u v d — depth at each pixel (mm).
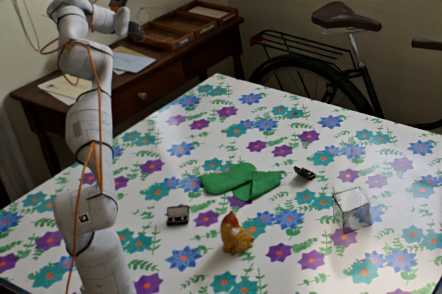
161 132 1955
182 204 1656
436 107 2754
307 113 2062
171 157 1840
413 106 2812
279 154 1858
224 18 2640
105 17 1784
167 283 1416
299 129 1977
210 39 2548
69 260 1476
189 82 2931
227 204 1657
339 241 1539
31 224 1583
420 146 1901
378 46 2745
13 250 1503
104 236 1264
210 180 1734
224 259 1483
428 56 2646
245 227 1580
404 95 2806
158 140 1916
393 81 2798
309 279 1431
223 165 1808
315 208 1646
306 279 1431
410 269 1460
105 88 1398
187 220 1584
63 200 1178
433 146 1902
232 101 2125
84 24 1569
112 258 1257
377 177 1765
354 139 1931
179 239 1541
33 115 2173
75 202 1179
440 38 2577
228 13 2661
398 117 2883
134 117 2670
